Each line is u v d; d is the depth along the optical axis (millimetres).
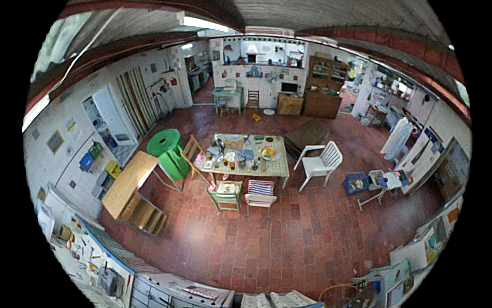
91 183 1440
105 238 897
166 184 2294
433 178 1353
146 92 3294
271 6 967
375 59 2574
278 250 1494
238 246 1564
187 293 622
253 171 1746
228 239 1644
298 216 1889
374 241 1192
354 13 529
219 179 2485
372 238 1252
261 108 4565
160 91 4021
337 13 680
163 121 4101
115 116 2438
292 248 1495
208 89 6163
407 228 994
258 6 988
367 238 1293
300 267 1243
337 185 2253
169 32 1966
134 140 3069
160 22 1050
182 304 446
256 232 1734
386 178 1261
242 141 2163
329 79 3334
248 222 1863
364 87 3532
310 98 3713
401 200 1555
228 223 1845
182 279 989
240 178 2508
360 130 3662
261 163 1846
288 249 1490
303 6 805
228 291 950
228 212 1991
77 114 1120
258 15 1495
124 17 477
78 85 1011
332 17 831
